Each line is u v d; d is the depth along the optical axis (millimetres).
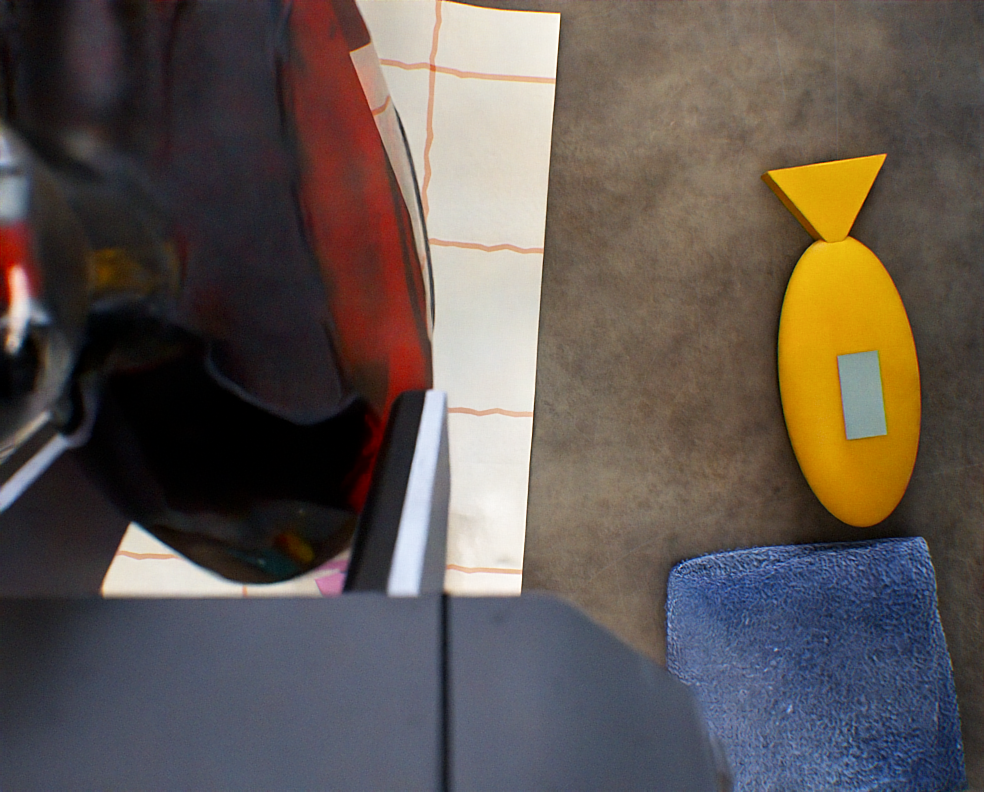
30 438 120
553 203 354
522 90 347
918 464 365
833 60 345
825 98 347
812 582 352
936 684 354
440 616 70
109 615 71
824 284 339
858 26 343
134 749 60
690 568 366
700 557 369
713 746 81
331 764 58
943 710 362
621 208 354
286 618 70
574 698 64
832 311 338
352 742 60
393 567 91
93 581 125
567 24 345
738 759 362
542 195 353
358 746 60
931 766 359
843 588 352
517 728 61
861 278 338
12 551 105
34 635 69
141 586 377
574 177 352
